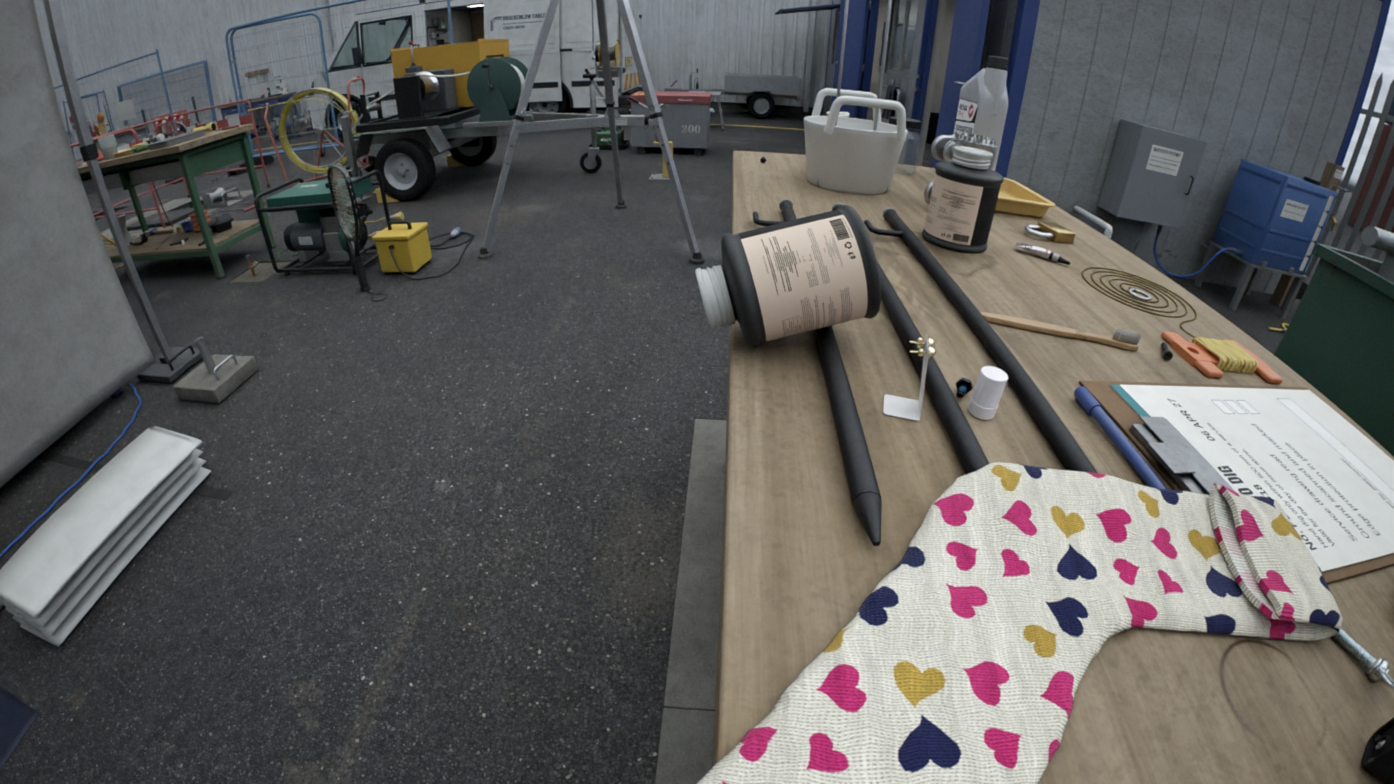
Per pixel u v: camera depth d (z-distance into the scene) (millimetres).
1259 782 145
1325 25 2166
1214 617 209
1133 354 454
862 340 453
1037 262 653
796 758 176
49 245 1363
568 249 3126
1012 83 2819
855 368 416
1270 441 333
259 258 3172
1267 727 164
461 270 2869
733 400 377
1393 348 970
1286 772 145
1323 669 179
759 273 380
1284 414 365
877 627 222
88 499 1102
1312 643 193
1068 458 312
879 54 8770
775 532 280
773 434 347
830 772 171
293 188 2780
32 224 1280
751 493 304
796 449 336
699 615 1201
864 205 823
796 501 299
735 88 8525
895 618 226
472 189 4422
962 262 629
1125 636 216
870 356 432
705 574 1298
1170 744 169
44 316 1376
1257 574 216
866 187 871
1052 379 411
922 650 212
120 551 1117
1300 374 1314
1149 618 216
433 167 4084
